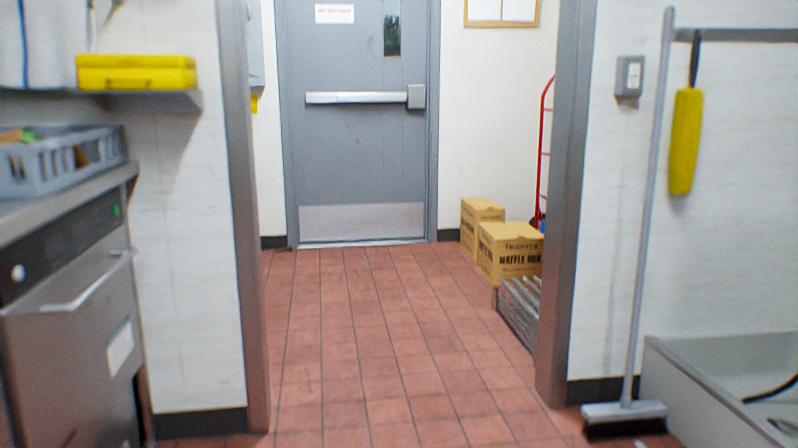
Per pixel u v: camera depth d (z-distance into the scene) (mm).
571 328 1863
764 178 1822
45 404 1048
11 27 1338
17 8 1330
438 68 3582
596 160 1726
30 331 1005
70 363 1156
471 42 3584
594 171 1734
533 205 3922
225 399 1754
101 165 1326
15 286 962
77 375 1187
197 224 1606
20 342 971
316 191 3764
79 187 1155
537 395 1997
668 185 1743
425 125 3754
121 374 1439
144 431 1690
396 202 3860
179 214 1592
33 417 1004
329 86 3606
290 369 2185
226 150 1561
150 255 1610
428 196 3820
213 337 1698
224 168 1577
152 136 1530
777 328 1954
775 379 1959
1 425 919
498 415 1879
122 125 1478
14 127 1441
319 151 3700
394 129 3733
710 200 1815
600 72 1658
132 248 1407
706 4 1651
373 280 3150
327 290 3004
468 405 1938
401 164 3799
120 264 1301
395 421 1849
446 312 2712
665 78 1484
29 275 1009
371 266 3387
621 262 1827
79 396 1192
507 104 3717
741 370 1954
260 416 1770
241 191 1586
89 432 1235
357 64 3595
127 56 1303
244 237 1620
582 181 1732
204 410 1750
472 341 2411
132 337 1531
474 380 2098
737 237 1864
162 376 1706
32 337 1011
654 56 1669
